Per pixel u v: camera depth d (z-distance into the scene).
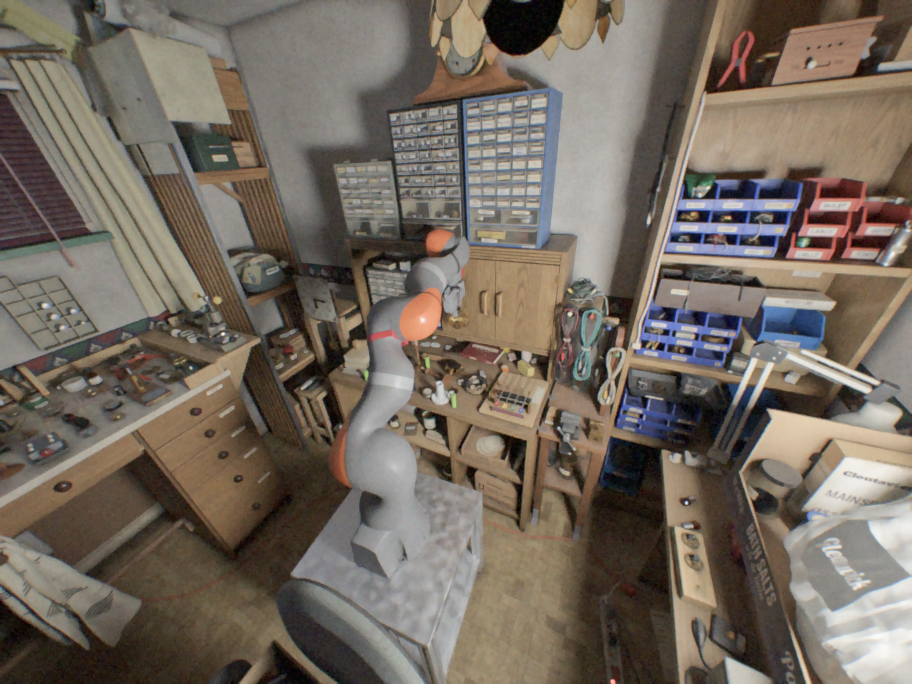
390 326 0.941
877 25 0.737
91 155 1.274
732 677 0.556
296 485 1.899
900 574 0.447
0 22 1.092
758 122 0.991
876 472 0.639
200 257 1.551
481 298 1.431
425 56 1.331
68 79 1.182
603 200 1.303
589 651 1.205
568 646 1.221
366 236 1.575
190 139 1.241
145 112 1.204
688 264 1.248
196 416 1.269
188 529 1.706
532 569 1.450
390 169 1.348
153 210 1.428
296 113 1.723
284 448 2.151
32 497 0.919
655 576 1.327
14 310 1.222
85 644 1.040
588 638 1.237
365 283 1.772
